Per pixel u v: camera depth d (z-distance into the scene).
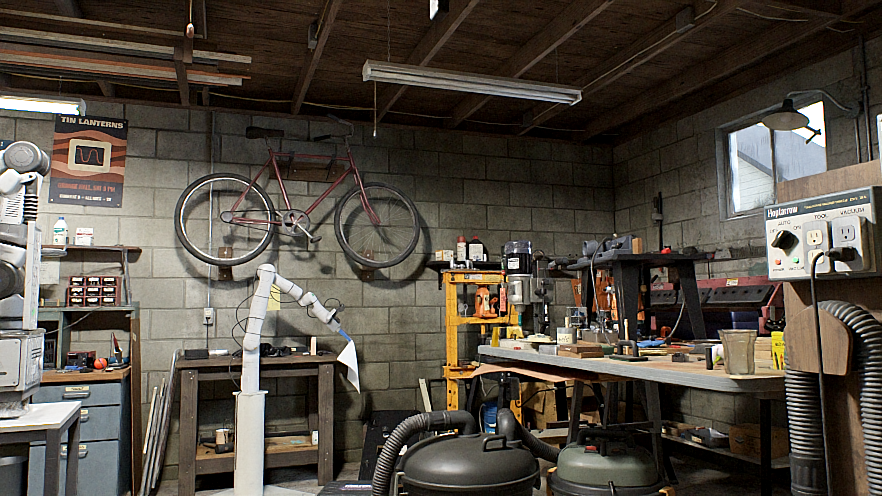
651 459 2.204
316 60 3.541
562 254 5.146
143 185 4.104
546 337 2.363
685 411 4.498
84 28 2.686
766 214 1.367
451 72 3.108
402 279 4.656
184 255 4.148
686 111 4.649
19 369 1.656
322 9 3.186
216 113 4.309
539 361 2.217
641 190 5.028
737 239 4.081
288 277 4.367
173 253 4.126
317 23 3.351
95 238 3.977
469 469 1.986
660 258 2.382
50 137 3.946
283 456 3.781
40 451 3.225
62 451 3.259
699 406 4.369
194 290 4.149
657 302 4.177
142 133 4.133
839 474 1.259
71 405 1.902
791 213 1.307
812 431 1.254
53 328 3.849
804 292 1.344
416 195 4.755
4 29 2.583
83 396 3.316
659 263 2.609
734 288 3.637
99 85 3.888
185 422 3.580
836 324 1.162
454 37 3.583
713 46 3.757
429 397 4.606
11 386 1.645
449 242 4.811
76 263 3.926
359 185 4.271
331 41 3.616
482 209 4.935
